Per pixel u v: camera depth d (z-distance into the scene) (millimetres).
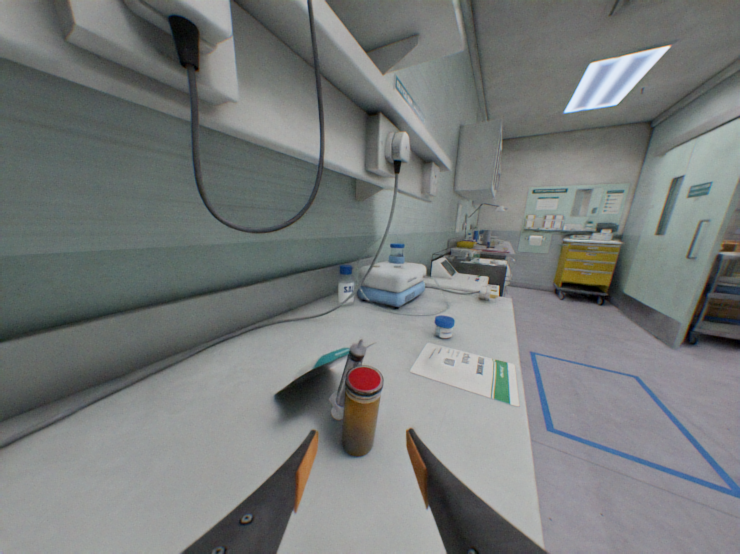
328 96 305
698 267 2188
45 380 282
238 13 199
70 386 300
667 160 2879
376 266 675
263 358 395
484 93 2827
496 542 56
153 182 356
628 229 3627
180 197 388
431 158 640
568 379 1819
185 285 413
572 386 1738
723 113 2164
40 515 180
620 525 924
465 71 2020
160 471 214
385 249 1118
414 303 698
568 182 3956
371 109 377
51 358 283
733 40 1948
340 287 645
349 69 281
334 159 332
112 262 330
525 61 2266
